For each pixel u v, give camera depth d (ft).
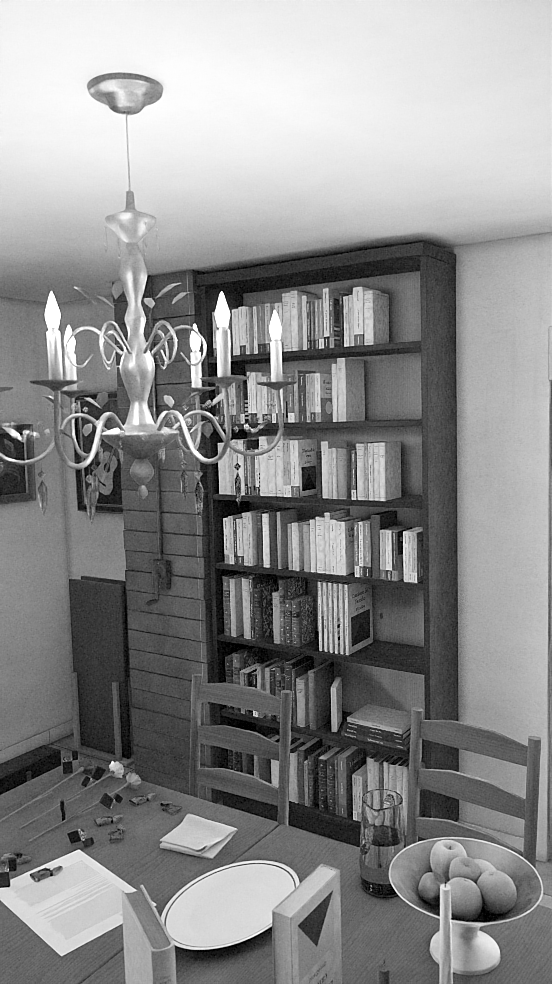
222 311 4.625
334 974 4.864
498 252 10.345
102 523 14.829
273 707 8.308
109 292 13.750
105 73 4.997
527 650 10.625
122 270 5.270
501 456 10.574
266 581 12.210
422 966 5.196
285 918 4.472
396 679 11.687
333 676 11.931
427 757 10.478
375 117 5.875
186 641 12.503
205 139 6.244
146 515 12.732
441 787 7.467
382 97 5.502
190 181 7.355
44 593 14.971
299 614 11.536
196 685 8.804
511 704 10.816
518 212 8.871
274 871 6.214
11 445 14.147
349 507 11.852
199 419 6.334
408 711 11.628
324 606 11.245
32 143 6.228
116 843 6.799
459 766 11.322
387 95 5.470
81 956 5.383
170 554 12.546
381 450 10.521
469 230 9.705
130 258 5.264
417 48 4.769
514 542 10.585
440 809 10.786
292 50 4.751
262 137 6.234
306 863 6.419
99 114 5.670
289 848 6.647
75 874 6.351
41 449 14.812
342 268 10.565
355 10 4.297
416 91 5.415
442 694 10.722
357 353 10.846
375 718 11.234
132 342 5.321
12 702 14.441
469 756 11.224
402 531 10.646
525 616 10.597
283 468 11.402
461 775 7.341
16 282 12.497
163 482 12.453
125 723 14.150
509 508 10.580
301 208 8.439
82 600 14.468
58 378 4.487
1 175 7.019
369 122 5.973
